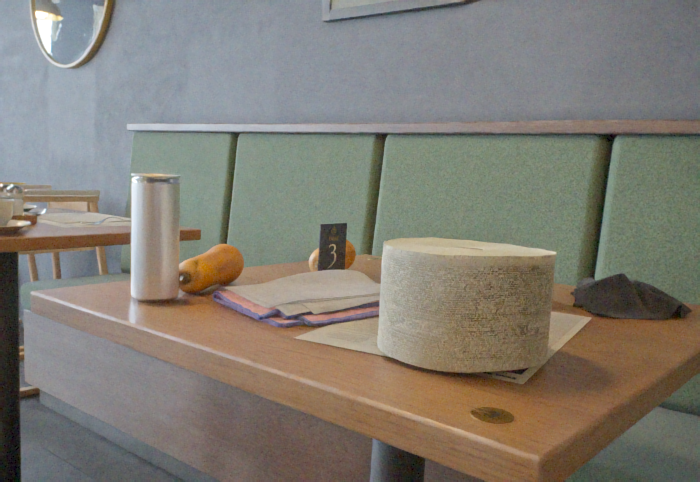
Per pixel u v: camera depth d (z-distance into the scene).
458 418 0.496
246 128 2.225
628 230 1.459
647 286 0.972
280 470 1.625
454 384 0.574
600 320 0.864
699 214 1.373
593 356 0.688
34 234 1.467
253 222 2.211
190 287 0.888
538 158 1.593
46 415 2.405
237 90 2.388
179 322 0.744
